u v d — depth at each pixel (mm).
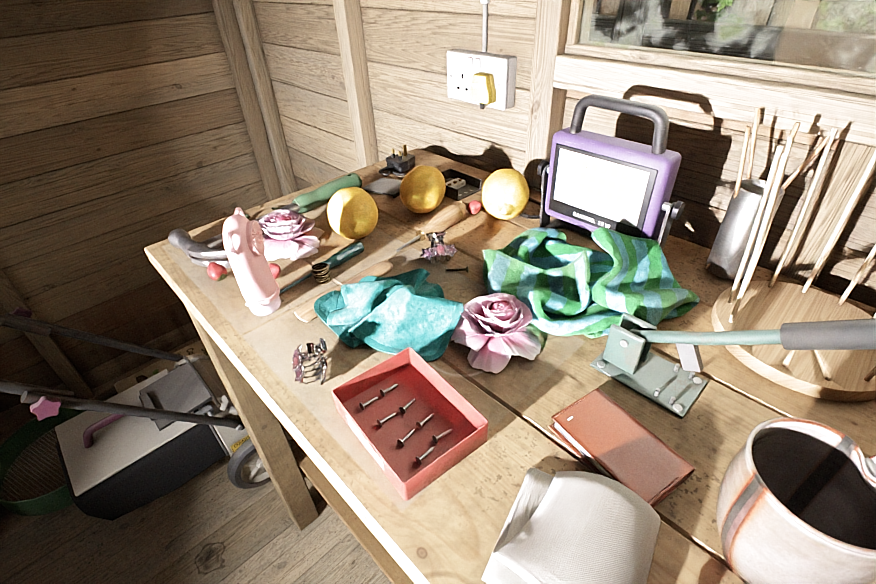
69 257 1348
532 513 337
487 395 439
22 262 1271
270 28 1323
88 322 1459
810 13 1027
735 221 532
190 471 1155
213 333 531
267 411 916
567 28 667
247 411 878
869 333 290
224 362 795
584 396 415
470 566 317
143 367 1631
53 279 1342
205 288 600
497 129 877
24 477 1323
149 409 972
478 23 800
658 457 363
